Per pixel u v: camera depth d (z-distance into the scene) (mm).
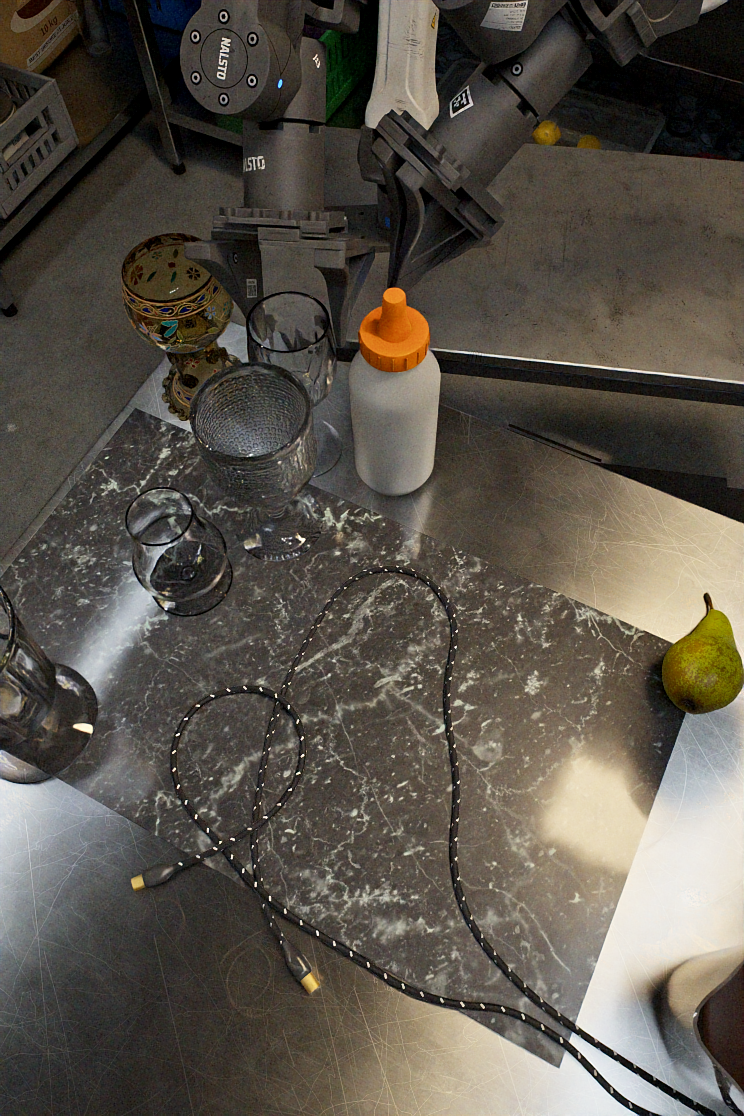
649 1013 544
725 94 2074
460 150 554
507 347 886
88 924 577
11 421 1899
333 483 739
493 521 717
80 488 740
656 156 1020
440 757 622
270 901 570
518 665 654
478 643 663
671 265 935
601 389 903
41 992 558
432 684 648
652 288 920
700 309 904
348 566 698
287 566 699
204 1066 536
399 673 653
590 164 1016
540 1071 530
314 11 510
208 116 2073
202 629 674
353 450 755
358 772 618
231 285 611
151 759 626
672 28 530
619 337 889
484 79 542
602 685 644
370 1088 528
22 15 2014
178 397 776
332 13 515
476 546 706
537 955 559
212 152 2313
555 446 1829
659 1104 521
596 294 918
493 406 1885
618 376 878
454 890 579
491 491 731
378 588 687
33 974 563
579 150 1029
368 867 587
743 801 604
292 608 681
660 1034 538
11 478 1827
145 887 587
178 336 664
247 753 627
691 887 578
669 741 623
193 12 2242
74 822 609
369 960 562
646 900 575
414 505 726
